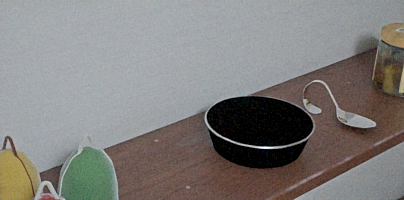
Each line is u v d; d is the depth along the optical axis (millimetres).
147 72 974
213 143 962
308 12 1169
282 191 891
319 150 985
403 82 1135
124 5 905
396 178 1615
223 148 937
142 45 950
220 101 1014
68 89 894
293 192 906
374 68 1174
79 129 930
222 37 1051
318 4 1179
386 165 1558
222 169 930
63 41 862
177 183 896
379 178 1559
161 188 885
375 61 1171
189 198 868
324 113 1087
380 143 1016
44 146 901
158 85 998
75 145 935
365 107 1112
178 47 997
